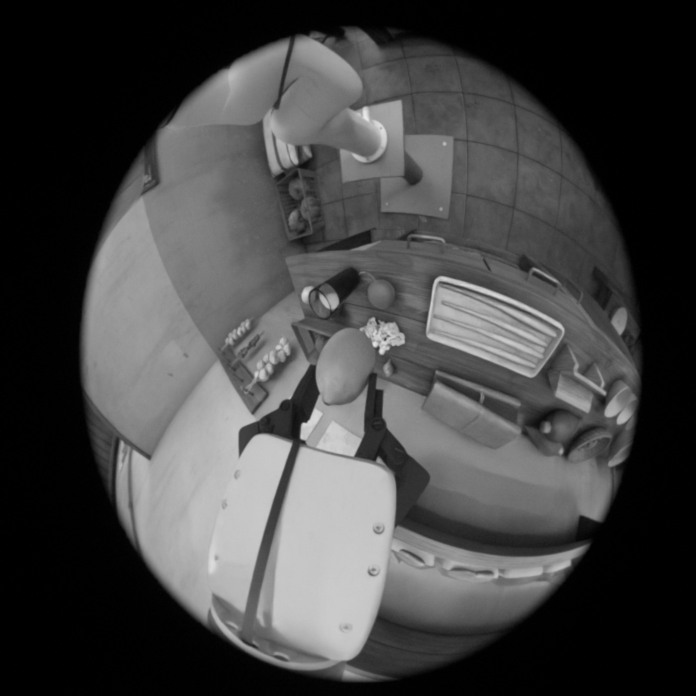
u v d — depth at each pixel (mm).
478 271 231
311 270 472
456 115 235
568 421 162
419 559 130
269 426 98
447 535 223
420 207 714
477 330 288
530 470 273
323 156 707
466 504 299
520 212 391
